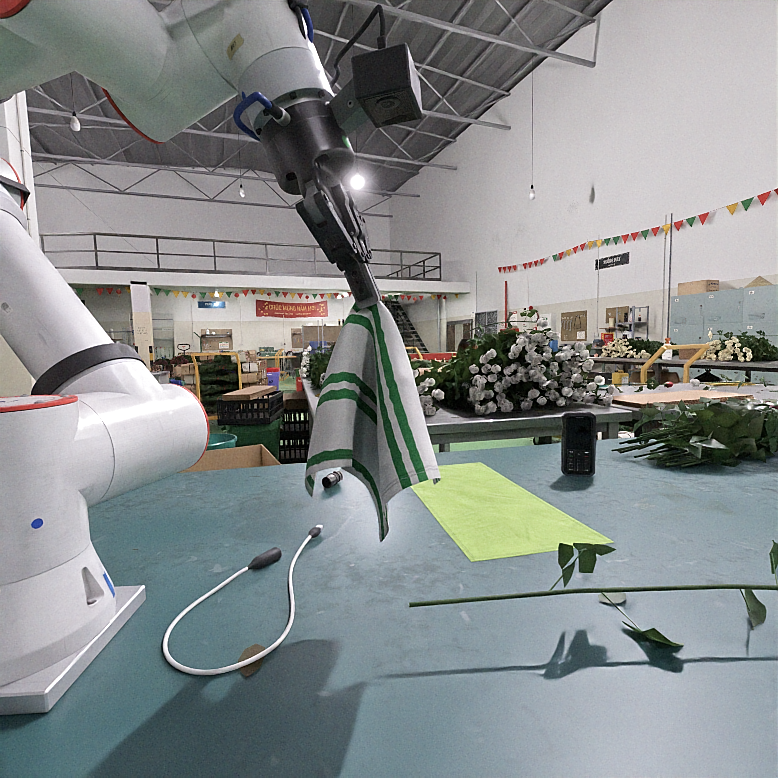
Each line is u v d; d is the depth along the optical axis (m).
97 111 13.546
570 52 10.480
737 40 7.218
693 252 8.064
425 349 18.581
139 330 11.635
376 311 0.414
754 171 7.096
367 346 0.431
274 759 0.292
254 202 19.283
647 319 8.957
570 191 10.717
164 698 0.345
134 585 0.512
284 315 16.299
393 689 0.349
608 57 9.513
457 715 0.323
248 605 0.467
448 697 0.339
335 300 16.968
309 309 16.587
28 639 0.350
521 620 0.431
